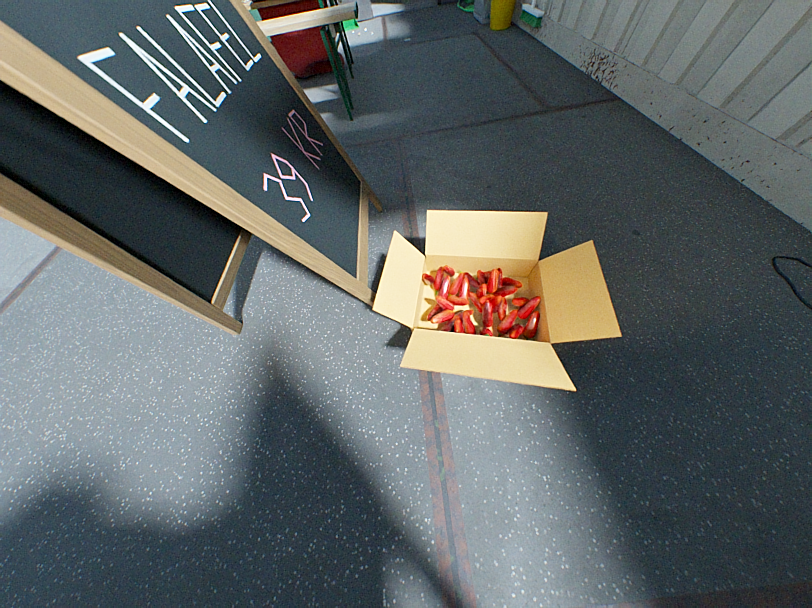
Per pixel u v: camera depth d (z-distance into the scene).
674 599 0.402
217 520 0.527
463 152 1.194
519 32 2.109
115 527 0.541
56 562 0.519
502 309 0.667
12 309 0.957
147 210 0.478
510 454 0.531
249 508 0.532
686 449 0.502
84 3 0.249
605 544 0.444
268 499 0.536
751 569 0.410
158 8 0.324
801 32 0.712
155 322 0.841
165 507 0.550
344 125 1.510
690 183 0.907
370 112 1.570
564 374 0.450
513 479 0.507
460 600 0.428
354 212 0.746
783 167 0.774
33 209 0.315
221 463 0.585
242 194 0.368
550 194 0.962
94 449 0.636
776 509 0.443
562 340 0.525
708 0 0.894
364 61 2.166
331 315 0.775
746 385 0.549
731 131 0.883
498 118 1.337
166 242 0.520
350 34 2.769
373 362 0.676
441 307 0.677
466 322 0.640
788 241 0.732
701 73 0.959
